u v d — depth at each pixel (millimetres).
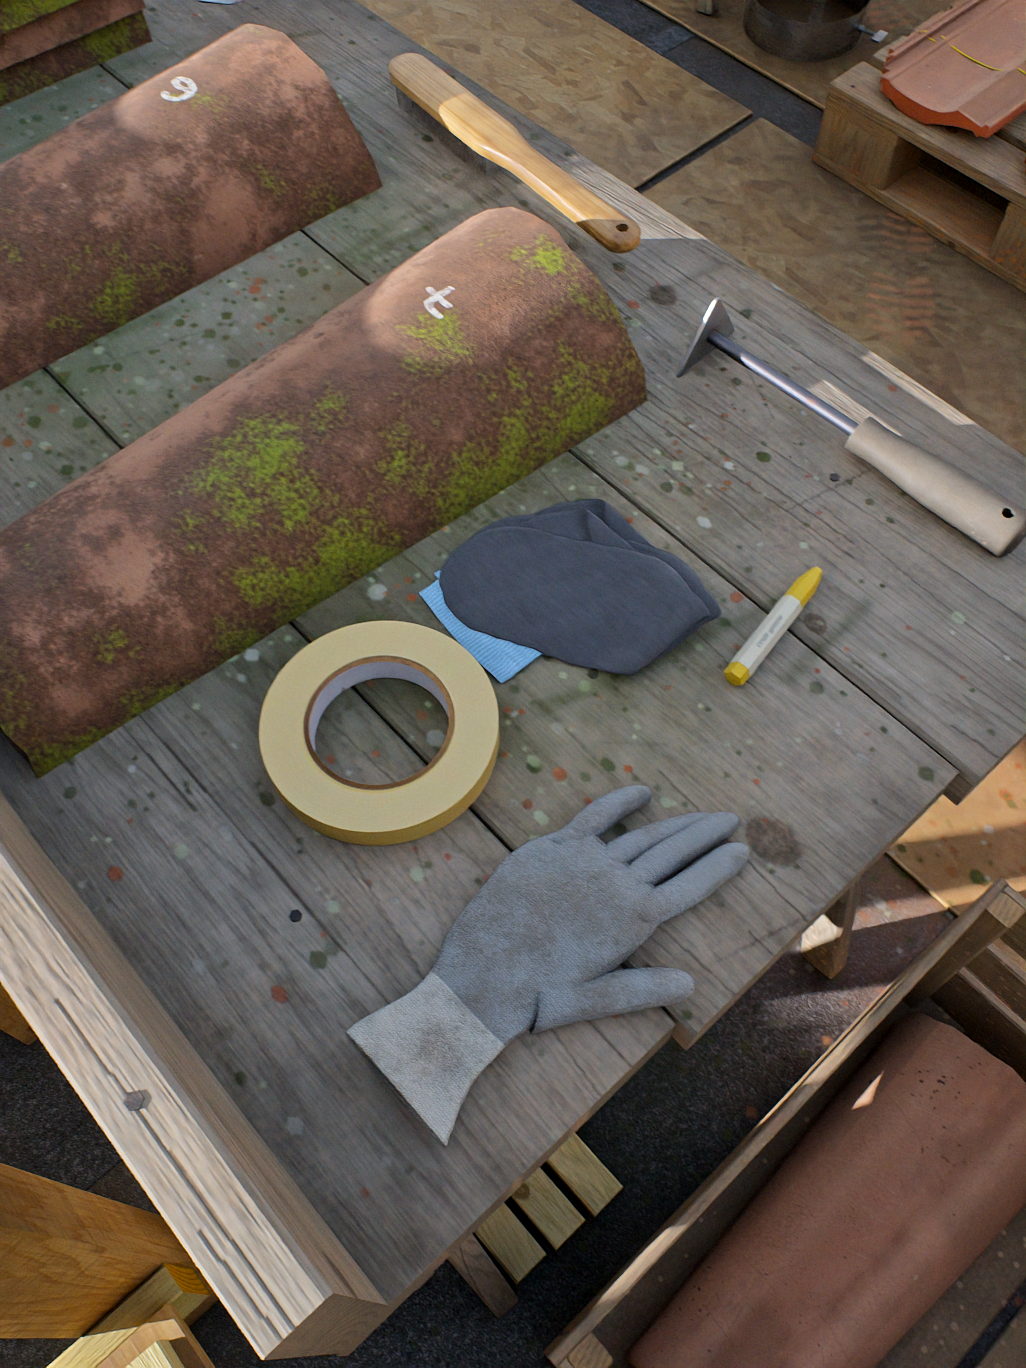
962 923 1020
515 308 713
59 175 781
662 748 638
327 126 836
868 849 608
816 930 1240
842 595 687
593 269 825
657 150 1994
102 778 631
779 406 760
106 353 788
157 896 598
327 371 688
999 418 1690
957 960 1123
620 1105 1234
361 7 985
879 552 702
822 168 1967
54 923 417
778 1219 1089
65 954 410
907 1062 1154
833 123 1894
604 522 707
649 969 561
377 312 713
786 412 758
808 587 676
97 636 627
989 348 1759
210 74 825
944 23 1871
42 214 769
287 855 609
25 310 764
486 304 711
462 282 718
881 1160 1091
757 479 730
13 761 637
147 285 799
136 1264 856
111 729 645
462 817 619
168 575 640
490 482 719
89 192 779
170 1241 980
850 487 727
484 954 562
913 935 1322
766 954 581
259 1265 361
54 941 413
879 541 706
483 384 702
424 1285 1151
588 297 726
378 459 680
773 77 2093
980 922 1047
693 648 669
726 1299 1053
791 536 708
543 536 698
